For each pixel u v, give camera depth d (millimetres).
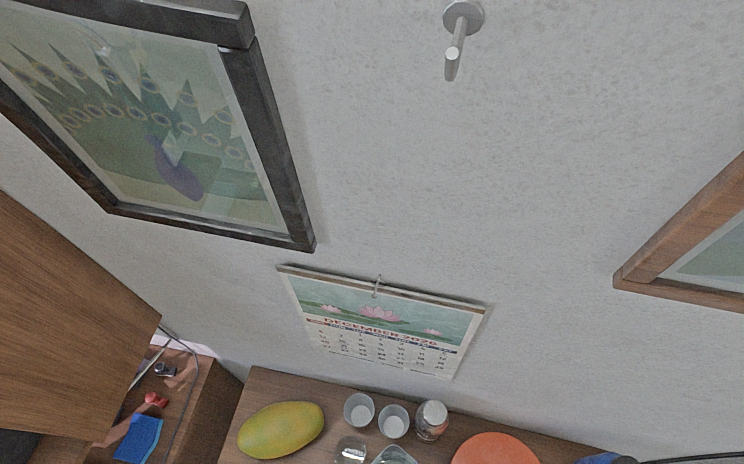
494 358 787
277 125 367
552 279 508
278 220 514
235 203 502
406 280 595
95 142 458
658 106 292
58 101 414
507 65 288
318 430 1168
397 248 524
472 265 520
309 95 347
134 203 557
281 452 1141
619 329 579
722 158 318
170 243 660
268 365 1268
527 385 880
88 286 789
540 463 1114
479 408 1145
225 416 1500
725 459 957
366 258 565
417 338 751
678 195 355
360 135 372
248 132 390
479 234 461
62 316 750
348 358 1014
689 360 612
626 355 645
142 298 943
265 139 376
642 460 1210
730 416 760
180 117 393
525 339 680
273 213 503
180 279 789
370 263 574
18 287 666
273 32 306
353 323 757
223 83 346
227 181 466
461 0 258
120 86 377
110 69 362
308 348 1014
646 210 377
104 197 538
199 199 513
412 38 287
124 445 1203
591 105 301
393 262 558
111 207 558
